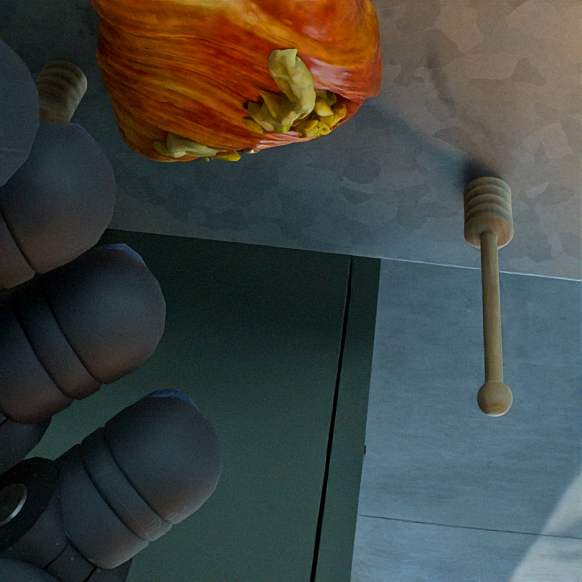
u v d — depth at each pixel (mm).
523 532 2515
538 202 345
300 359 484
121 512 119
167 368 479
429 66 303
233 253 540
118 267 117
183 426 123
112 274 116
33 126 75
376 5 287
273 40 215
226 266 532
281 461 440
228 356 485
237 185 364
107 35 247
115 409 460
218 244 545
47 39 317
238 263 534
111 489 119
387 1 285
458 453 2196
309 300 514
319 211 369
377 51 254
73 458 124
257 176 358
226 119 255
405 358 1905
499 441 2122
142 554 403
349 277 562
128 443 121
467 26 288
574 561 2641
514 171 335
